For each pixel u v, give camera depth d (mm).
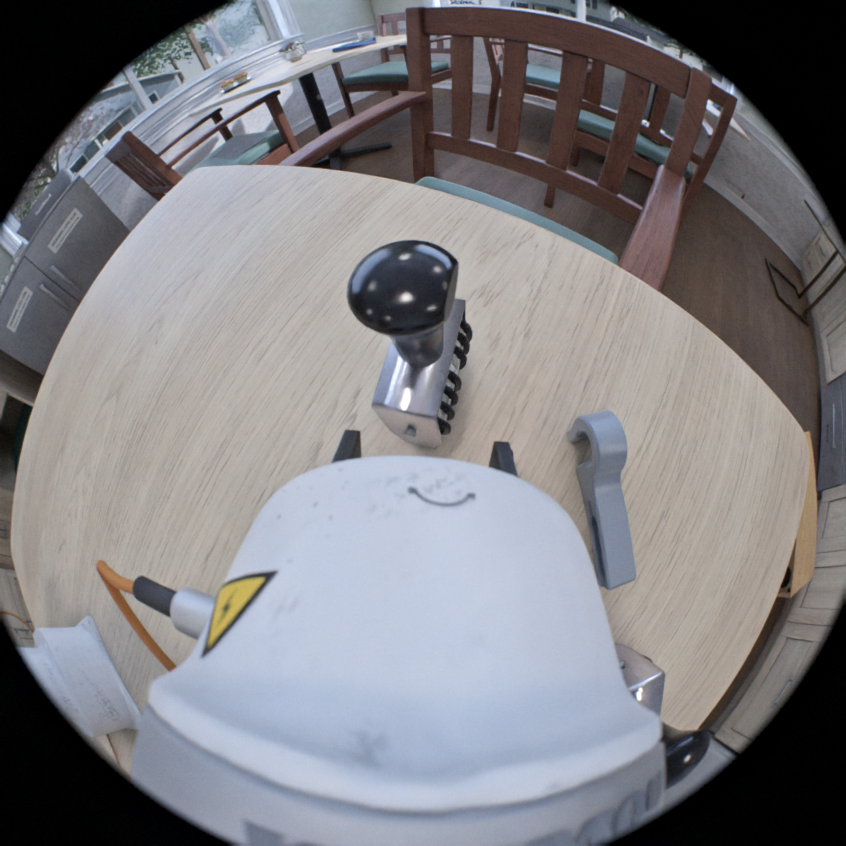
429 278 76
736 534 125
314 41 1016
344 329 193
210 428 187
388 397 115
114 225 780
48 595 168
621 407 159
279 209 244
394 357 119
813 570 409
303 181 255
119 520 179
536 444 160
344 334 192
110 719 86
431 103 476
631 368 164
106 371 228
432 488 52
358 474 56
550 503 58
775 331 850
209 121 1089
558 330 176
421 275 77
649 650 118
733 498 132
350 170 1381
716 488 137
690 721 88
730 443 142
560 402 164
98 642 144
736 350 865
